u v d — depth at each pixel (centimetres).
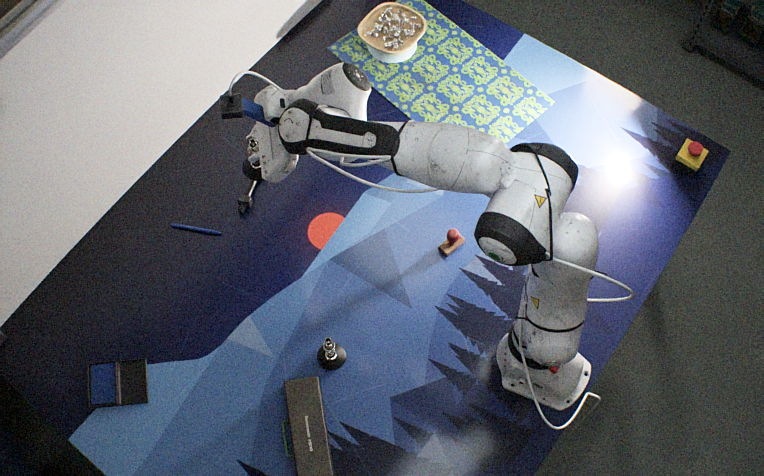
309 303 189.0
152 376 180.4
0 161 156.7
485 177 121.9
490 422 175.1
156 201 202.4
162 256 195.0
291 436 169.2
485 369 181.0
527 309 146.4
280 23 222.5
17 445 200.2
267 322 186.8
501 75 220.5
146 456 171.4
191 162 207.9
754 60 306.2
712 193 287.8
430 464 170.8
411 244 196.2
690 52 319.9
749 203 285.7
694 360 257.2
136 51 176.3
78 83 165.2
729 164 293.9
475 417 175.7
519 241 120.3
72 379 179.8
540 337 144.7
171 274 192.7
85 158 181.7
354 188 203.7
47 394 177.9
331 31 228.7
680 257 275.4
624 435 245.8
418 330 185.7
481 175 121.7
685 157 201.5
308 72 221.6
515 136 211.0
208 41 198.2
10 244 173.6
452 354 182.8
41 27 146.3
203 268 193.4
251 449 172.5
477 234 124.1
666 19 329.0
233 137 211.5
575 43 321.7
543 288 137.0
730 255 275.5
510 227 120.3
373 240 196.8
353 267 193.4
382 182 204.5
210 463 170.9
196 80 203.5
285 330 185.8
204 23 192.4
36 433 246.2
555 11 330.2
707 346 259.4
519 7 331.1
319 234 197.6
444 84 219.0
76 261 194.4
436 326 186.1
